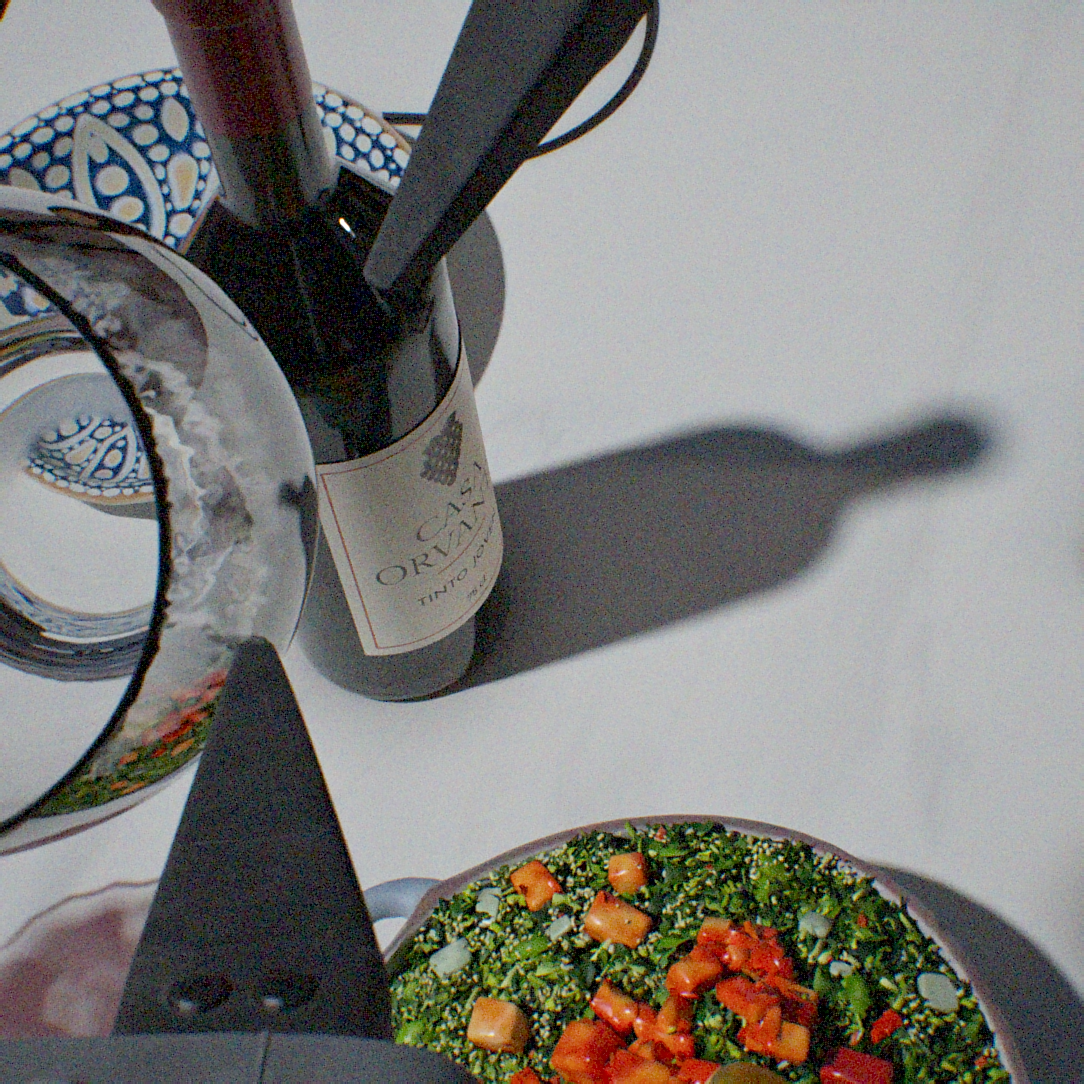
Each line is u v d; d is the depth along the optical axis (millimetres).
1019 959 643
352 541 620
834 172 809
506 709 703
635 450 751
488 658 713
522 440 758
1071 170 799
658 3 863
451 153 250
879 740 685
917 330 767
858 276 782
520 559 732
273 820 196
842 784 678
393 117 837
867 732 687
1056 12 841
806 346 768
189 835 193
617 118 833
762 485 739
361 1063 149
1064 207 790
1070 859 658
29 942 675
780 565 722
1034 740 680
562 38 240
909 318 770
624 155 823
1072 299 768
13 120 863
